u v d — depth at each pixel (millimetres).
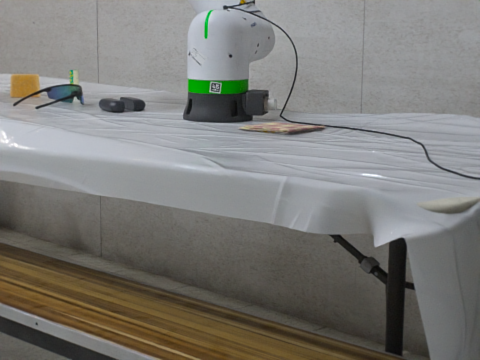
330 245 2959
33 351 2780
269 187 1466
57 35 3816
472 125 2056
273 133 2004
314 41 2904
